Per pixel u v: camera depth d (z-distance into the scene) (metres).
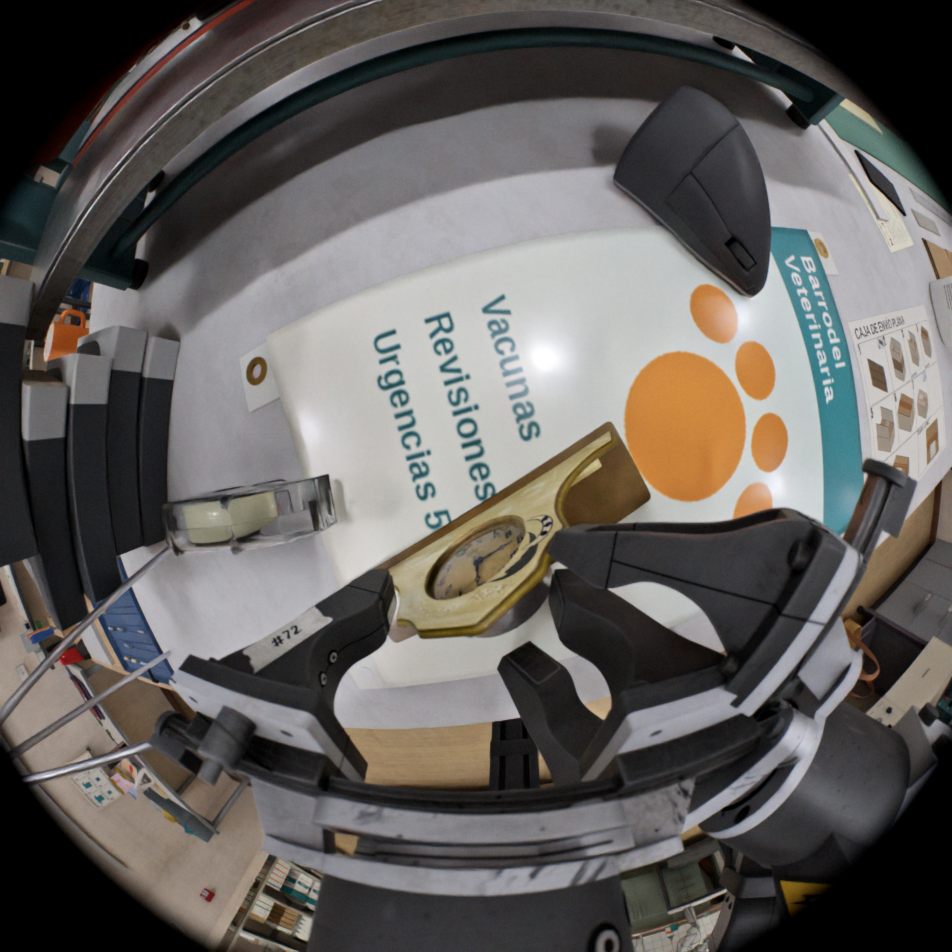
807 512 0.150
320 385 0.166
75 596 0.096
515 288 0.151
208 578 0.194
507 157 0.139
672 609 0.167
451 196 0.146
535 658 0.116
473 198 0.145
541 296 0.151
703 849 1.185
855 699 0.793
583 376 0.155
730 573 0.056
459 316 0.156
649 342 0.149
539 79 0.122
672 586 0.067
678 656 0.068
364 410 0.166
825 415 0.140
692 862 1.175
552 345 0.154
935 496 0.784
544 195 0.141
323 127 0.140
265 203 0.152
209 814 1.102
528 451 0.162
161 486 0.180
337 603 0.096
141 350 0.137
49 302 0.060
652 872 1.338
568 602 0.099
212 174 0.149
